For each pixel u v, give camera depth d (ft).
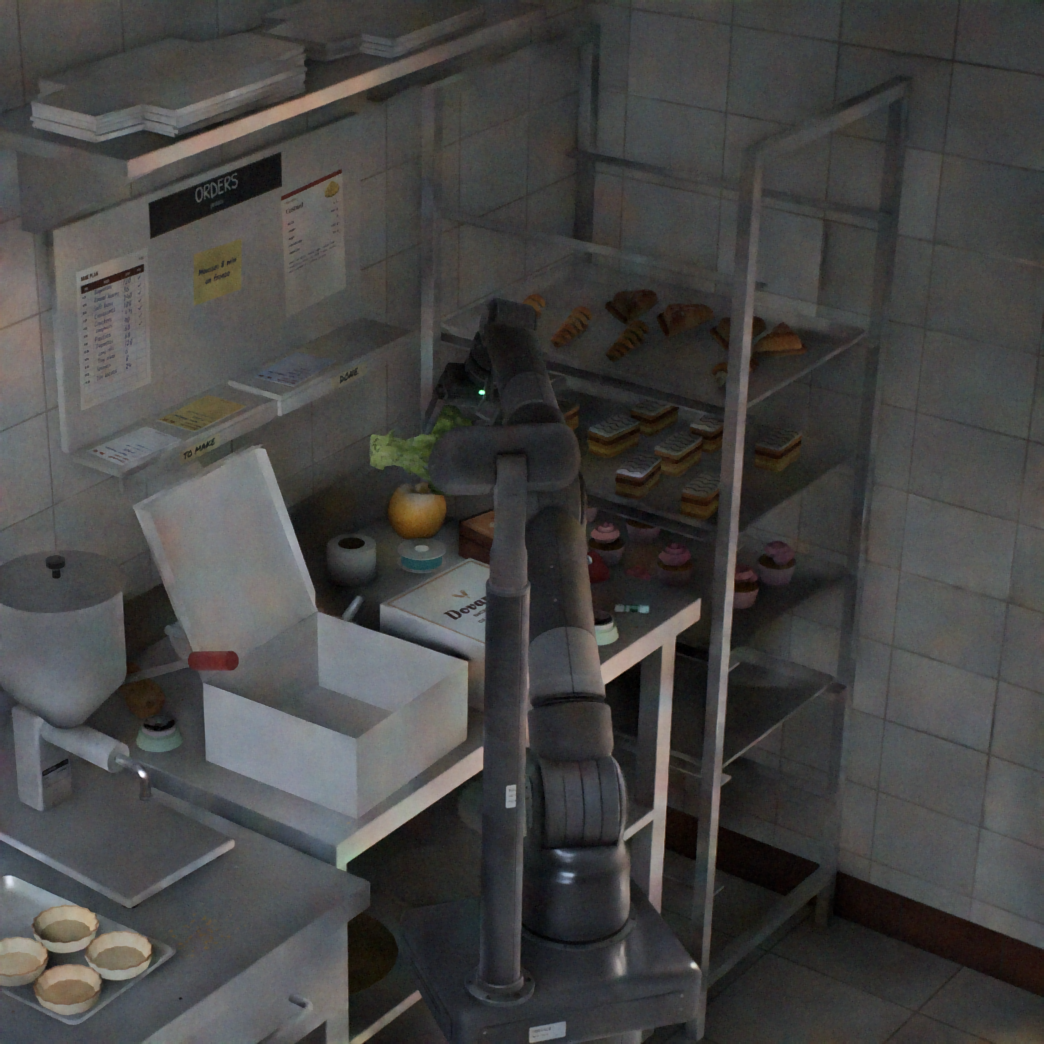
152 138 10.922
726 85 14.263
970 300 13.767
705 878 14.341
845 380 14.462
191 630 11.821
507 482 9.702
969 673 14.645
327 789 11.631
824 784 15.624
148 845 11.296
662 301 14.678
